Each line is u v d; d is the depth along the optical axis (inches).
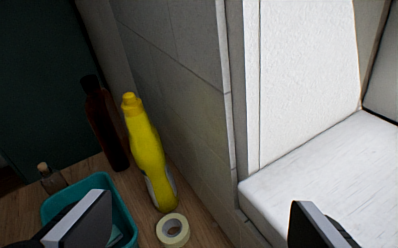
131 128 14.96
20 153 51.28
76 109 52.75
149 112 22.95
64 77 48.71
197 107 11.99
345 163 10.43
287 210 9.20
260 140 10.07
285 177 10.33
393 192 9.12
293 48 8.55
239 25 7.38
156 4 11.27
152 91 18.65
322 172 10.25
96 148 59.31
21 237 18.93
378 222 8.37
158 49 13.56
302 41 8.60
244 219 12.94
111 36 26.45
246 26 7.27
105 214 3.99
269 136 10.24
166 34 11.68
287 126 10.54
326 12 8.52
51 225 3.32
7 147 49.51
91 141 57.84
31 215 20.40
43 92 48.11
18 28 41.67
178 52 11.30
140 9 13.49
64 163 57.09
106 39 30.21
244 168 11.04
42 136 51.87
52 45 45.22
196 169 16.69
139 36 15.77
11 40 41.95
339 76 10.72
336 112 12.04
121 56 26.01
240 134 10.09
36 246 2.61
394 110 11.59
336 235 3.08
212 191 15.51
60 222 3.12
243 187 10.29
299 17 8.02
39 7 41.74
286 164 10.84
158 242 17.17
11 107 46.60
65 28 44.98
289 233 4.12
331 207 9.03
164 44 12.45
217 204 15.70
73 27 45.52
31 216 20.33
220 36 7.95
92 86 19.05
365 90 12.58
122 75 30.49
